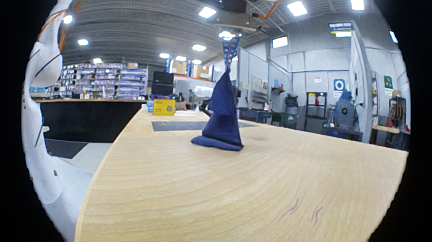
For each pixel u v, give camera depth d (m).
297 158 0.238
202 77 8.401
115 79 3.676
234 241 0.062
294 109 3.543
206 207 0.106
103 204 0.064
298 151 0.285
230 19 0.201
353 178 0.099
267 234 0.066
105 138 1.828
